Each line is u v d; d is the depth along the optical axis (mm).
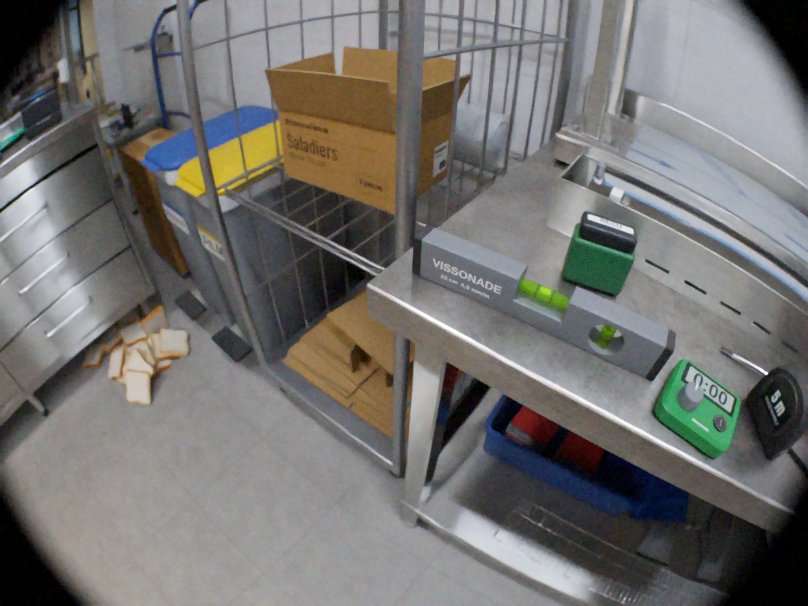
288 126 678
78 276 1013
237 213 886
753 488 197
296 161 721
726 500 217
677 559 626
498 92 863
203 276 1253
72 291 1009
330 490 1021
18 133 813
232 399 1214
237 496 979
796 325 265
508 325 327
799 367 206
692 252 329
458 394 1071
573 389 281
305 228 635
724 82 507
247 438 1119
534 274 374
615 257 325
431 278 360
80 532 769
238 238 931
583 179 494
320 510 975
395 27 906
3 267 736
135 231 1896
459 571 855
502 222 434
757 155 511
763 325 299
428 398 485
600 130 512
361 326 1069
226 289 1153
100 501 872
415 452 606
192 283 1602
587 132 519
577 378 289
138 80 2027
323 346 1138
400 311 349
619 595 594
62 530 748
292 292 1195
